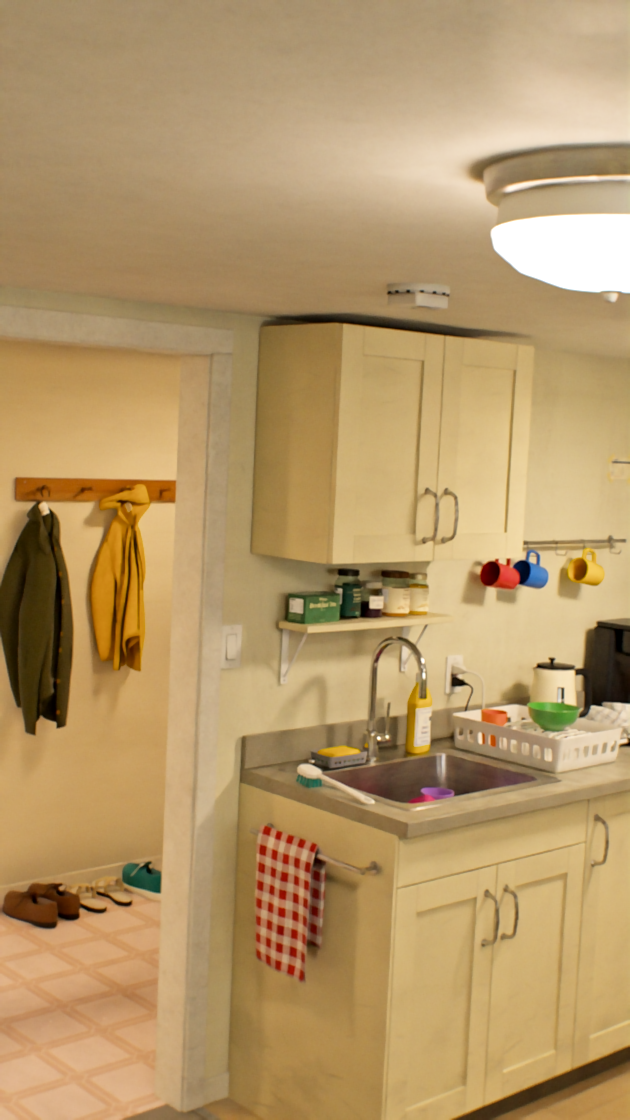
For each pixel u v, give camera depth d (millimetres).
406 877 3344
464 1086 3570
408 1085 3432
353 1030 3436
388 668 4083
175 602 3684
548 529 4502
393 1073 3380
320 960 3522
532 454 4415
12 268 2788
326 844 3494
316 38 1096
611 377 4642
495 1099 3649
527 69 1158
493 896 3524
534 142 1432
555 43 1081
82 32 1109
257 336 3648
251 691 3749
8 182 1806
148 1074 3937
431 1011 3462
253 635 3735
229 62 1178
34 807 5340
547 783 3722
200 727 3633
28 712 5155
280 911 3501
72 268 2742
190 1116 3705
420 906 3387
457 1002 3524
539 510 4464
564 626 4604
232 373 3605
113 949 4874
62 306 3261
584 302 2942
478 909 3530
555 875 3726
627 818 3931
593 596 4691
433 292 2733
